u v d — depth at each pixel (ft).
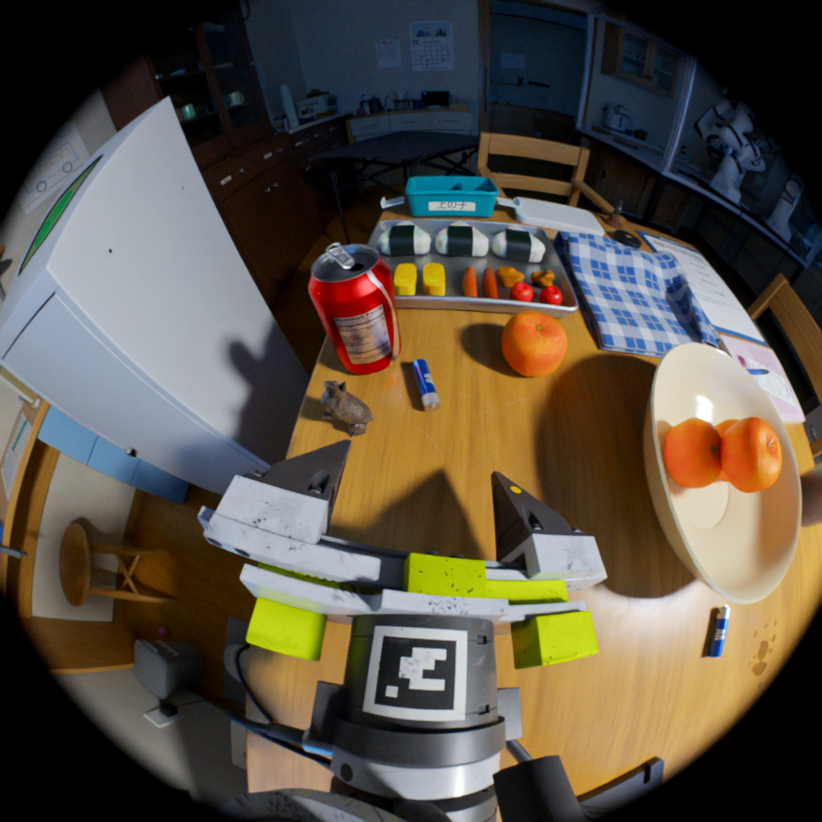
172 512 2.896
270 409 2.257
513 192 7.039
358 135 5.683
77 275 0.507
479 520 0.651
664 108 3.175
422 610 0.242
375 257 0.633
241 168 2.692
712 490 0.560
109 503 2.356
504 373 0.857
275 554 0.275
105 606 1.802
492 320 0.974
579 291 1.023
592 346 0.893
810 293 2.071
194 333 1.333
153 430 1.375
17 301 0.350
